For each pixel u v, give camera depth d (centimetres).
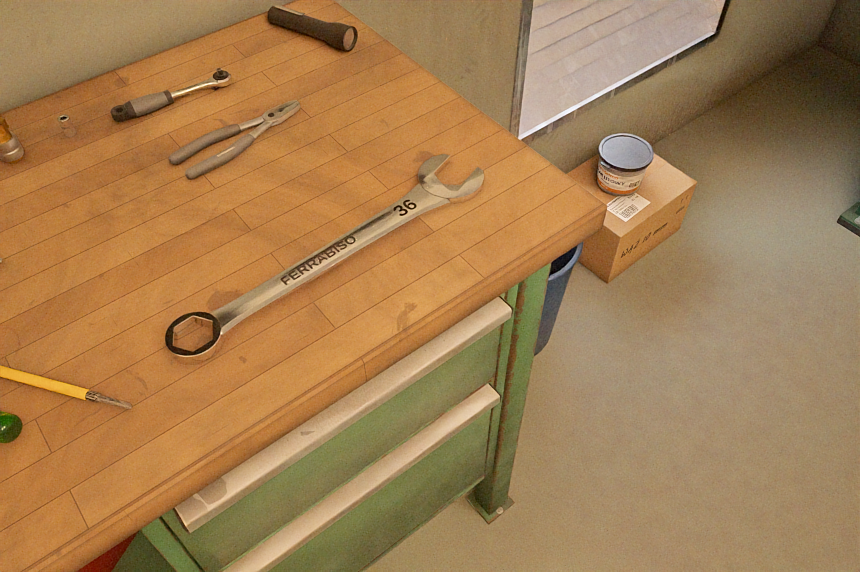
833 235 197.2
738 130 225.6
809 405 164.0
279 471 74.6
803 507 148.9
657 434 159.6
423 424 97.7
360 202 81.3
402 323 70.6
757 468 154.4
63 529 57.8
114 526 58.8
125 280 74.2
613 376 169.1
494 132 88.9
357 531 107.0
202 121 90.6
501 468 131.9
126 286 73.7
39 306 72.1
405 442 97.5
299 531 89.9
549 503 149.7
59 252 76.7
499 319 85.6
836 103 234.0
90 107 92.5
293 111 90.8
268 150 87.0
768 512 148.3
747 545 144.0
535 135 175.7
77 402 65.2
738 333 176.7
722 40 207.7
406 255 76.2
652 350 173.6
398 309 71.7
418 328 70.6
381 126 89.8
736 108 232.6
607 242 177.7
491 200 81.4
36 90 94.3
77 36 93.3
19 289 73.5
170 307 72.0
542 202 81.1
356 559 114.4
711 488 151.6
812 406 163.8
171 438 62.9
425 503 118.7
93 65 97.0
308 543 98.2
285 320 70.9
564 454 156.6
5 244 77.5
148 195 82.2
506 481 139.5
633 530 146.1
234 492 71.8
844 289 185.2
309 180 83.6
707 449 157.2
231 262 75.7
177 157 84.7
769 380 168.2
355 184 83.1
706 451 156.9
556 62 168.7
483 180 82.2
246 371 67.2
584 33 167.5
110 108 92.3
